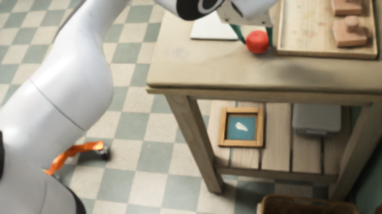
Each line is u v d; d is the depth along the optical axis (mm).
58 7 2540
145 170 1733
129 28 2268
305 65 804
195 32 911
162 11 2287
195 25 924
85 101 467
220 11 696
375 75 754
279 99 886
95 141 1878
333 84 765
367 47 791
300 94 796
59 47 489
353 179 1217
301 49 805
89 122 490
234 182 1611
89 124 493
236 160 1345
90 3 531
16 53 2377
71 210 461
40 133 451
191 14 520
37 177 421
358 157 1063
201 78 845
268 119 1405
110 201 1686
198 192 1622
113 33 2275
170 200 1629
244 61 845
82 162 1828
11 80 2251
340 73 775
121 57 2151
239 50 865
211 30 904
